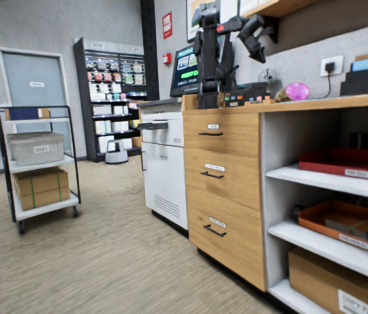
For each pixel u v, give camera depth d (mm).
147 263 1481
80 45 4434
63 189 2221
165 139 1764
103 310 1183
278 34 1556
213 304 1173
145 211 2215
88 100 4528
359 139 1126
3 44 4224
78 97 4909
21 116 2006
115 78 5099
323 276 991
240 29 1309
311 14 1412
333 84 1346
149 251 1598
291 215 1170
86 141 4999
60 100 4845
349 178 908
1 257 1716
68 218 2209
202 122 1267
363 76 1159
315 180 900
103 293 1283
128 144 5039
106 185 3113
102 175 3643
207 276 1347
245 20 1258
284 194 1128
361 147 1126
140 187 2924
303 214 1103
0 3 4181
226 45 1707
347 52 1291
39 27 4477
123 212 2230
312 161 1100
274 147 1060
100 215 2208
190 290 1258
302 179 929
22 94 4505
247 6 1450
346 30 1301
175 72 2117
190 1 2103
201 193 1349
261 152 1034
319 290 1014
